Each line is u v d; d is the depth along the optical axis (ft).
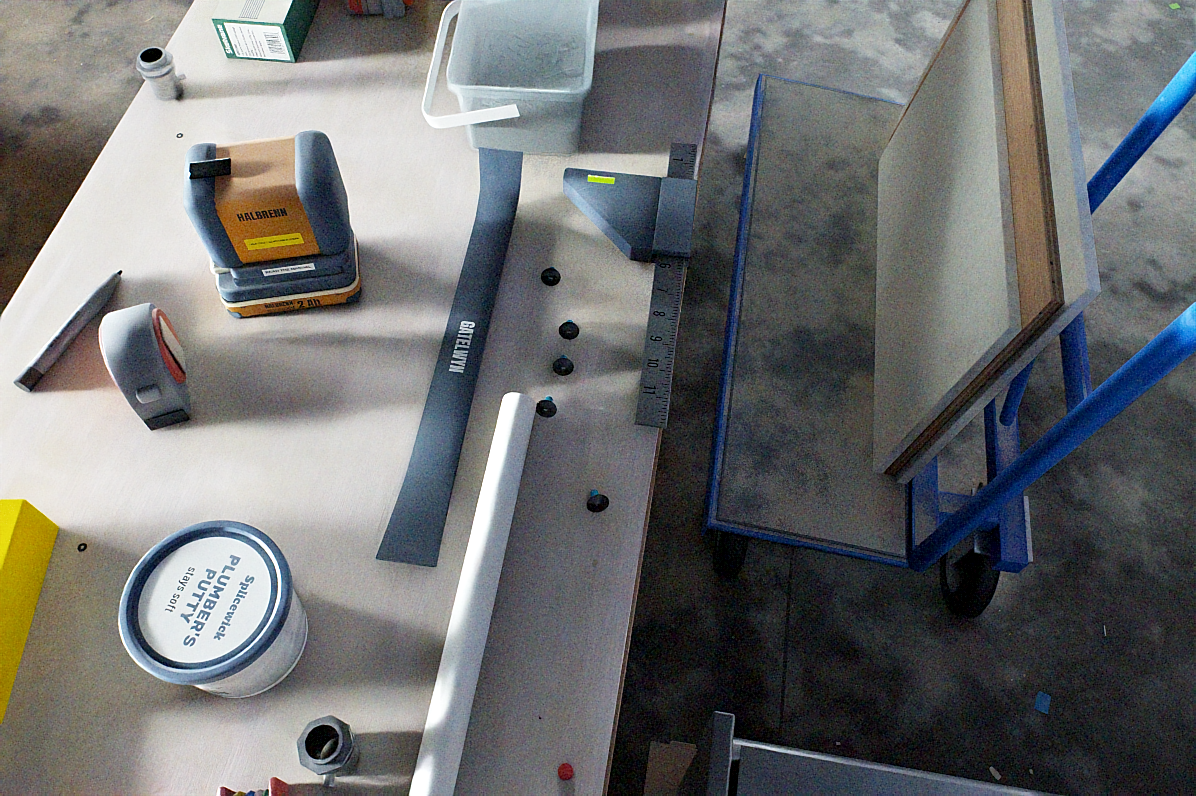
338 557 2.220
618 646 2.118
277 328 2.558
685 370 6.194
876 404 4.841
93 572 2.196
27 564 2.117
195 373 2.481
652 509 5.678
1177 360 2.846
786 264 5.293
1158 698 5.127
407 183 2.837
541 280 2.651
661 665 5.194
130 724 2.020
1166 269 6.673
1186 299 6.537
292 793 1.953
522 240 2.725
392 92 3.041
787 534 4.469
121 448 2.364
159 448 2.365
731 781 3.694
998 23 4.477
